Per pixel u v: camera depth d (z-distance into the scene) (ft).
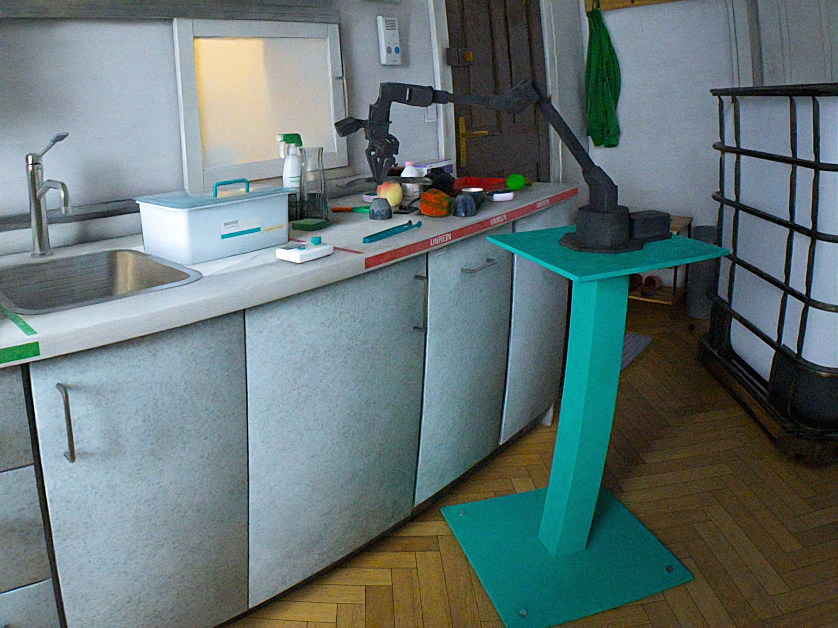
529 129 8.892
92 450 3.188
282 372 3.796
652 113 8.870
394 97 4.238
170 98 5.757
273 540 3.817
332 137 6.640
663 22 8.497
